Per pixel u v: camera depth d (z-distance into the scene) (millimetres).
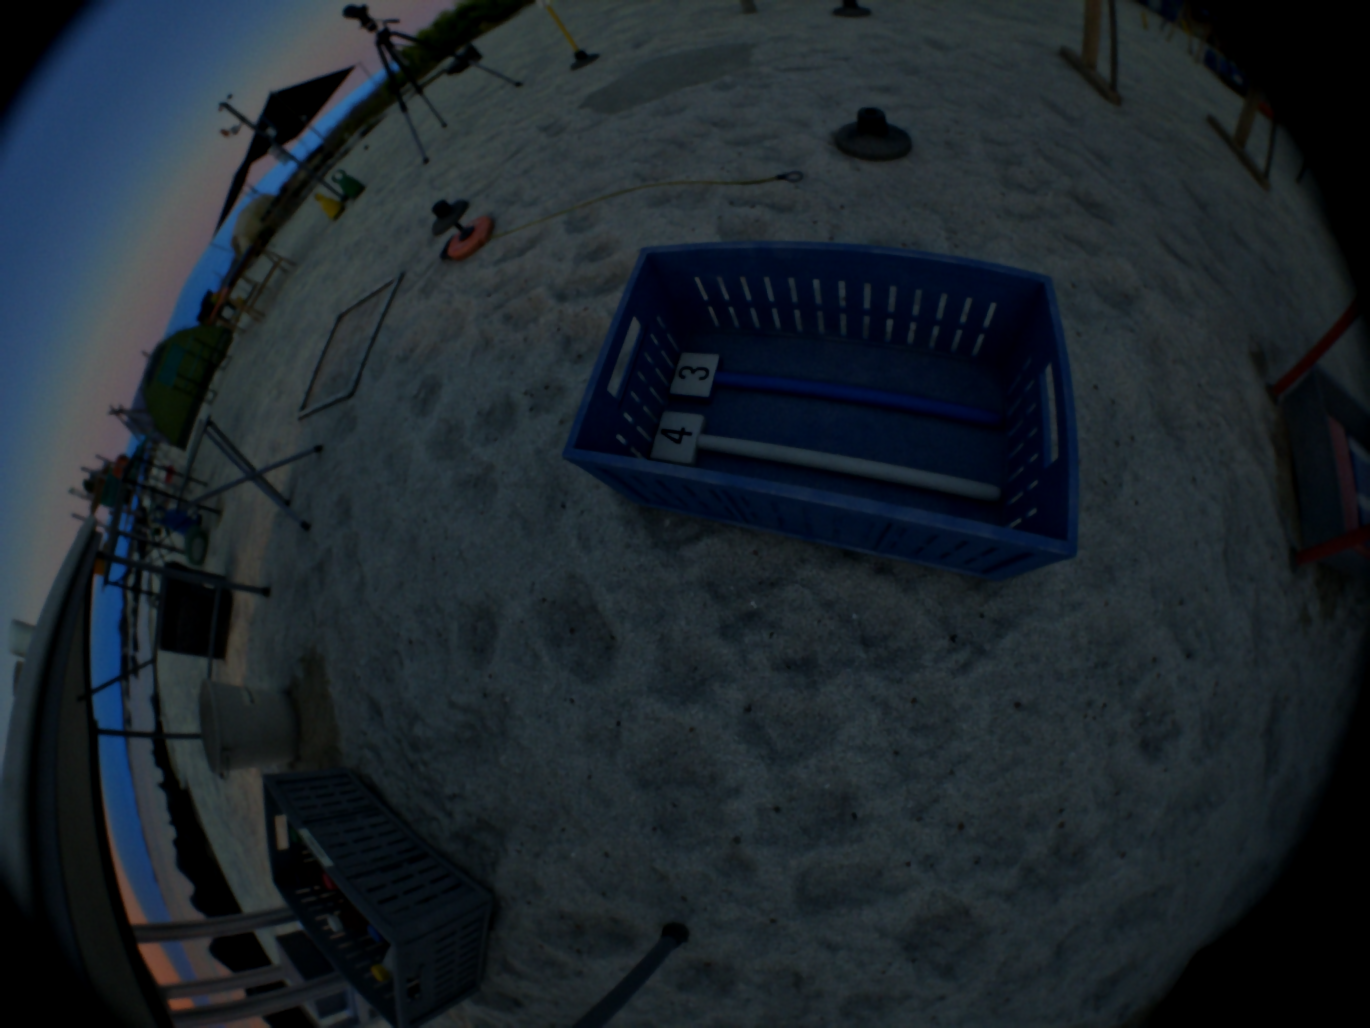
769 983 326
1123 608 301
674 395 608
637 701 541
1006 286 315
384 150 3153
